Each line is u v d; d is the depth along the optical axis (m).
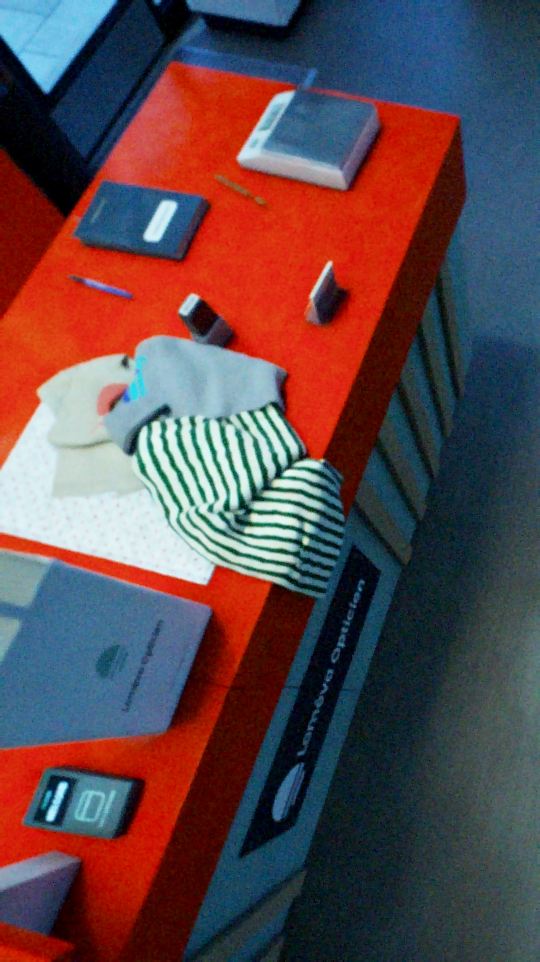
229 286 0.836
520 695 1.532
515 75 2.295
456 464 1.747
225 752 0.685
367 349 0.808
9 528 0.710
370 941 1.351
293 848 1.094
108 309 0.821
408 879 1.392
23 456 0.741
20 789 0.620
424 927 1.361
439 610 1.603
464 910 1.372
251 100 0.958
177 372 0.747
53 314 0.818
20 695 0.439
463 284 1.303
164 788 0.622
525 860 1.407
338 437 0.784
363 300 0.830
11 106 1.623
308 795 1.104
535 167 2.137
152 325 0.813
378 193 0.895
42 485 0.729
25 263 1.639
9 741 0.436
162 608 0.589
